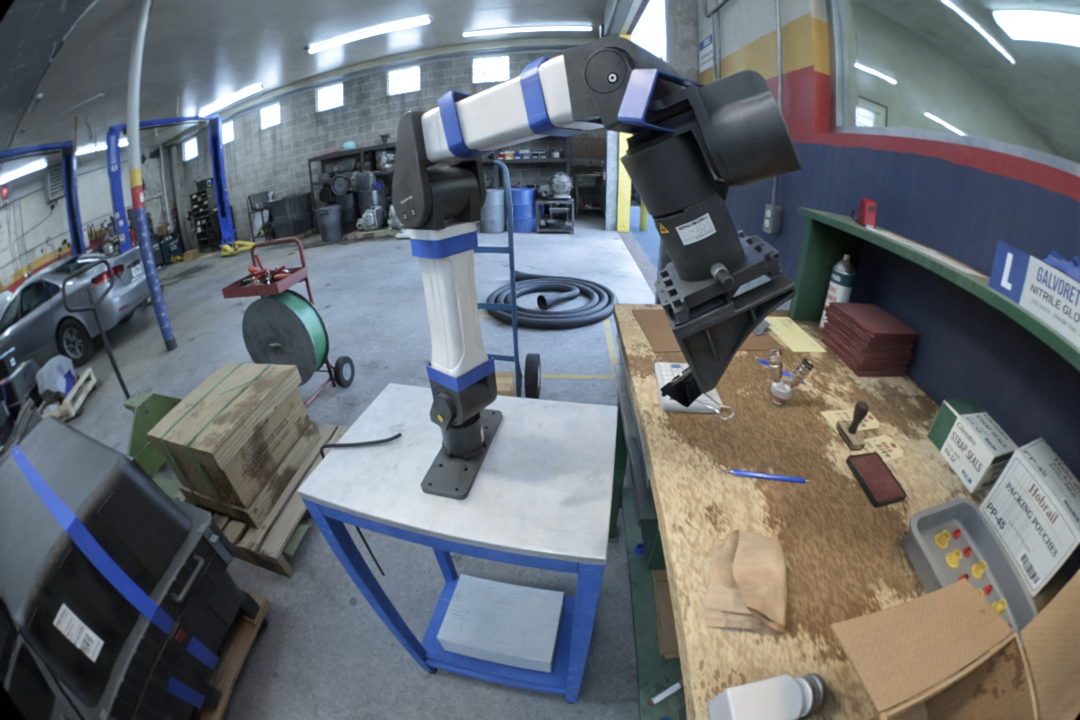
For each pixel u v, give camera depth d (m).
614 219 6.648
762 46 1.169
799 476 0.463
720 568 0.348
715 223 0.251
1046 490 0.185
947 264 0.421
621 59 0.208
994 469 0.324
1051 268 0.194
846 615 0.270
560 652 0.869
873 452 0.464
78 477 0.402
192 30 2.364
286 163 7.972
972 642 0.103
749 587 0.301
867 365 0.668
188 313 3.809
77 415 1.682
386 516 0.473
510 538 0.453
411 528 0.467
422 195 0.366
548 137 7.741
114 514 0.425
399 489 0.519
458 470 0.545
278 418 1.382
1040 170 0.220
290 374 1.454
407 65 6.924
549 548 0.440
